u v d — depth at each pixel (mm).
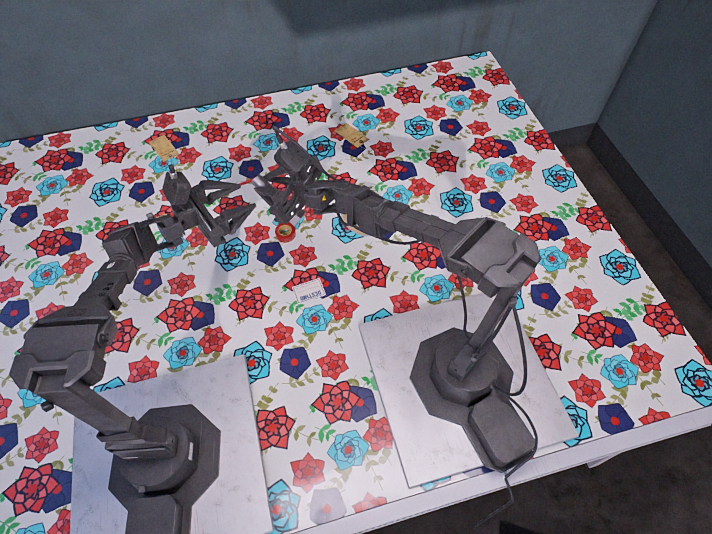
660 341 1129
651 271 2062
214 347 1136
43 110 1594
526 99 2112
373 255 1266
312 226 1318
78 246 1295
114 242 824
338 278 1230
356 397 1069
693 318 1946
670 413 1042
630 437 1020
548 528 1566
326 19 1592
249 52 1614
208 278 1236
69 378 617
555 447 1009
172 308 1192
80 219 1342
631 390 1069
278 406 1061
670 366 1097
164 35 1501
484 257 706
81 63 1505
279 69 1691
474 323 1143
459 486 975
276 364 1112
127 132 1521
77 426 1032
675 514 1584
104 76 1555
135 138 1507
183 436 936
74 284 1233
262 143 1488
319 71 1737
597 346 1124
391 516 948
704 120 1801
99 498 958
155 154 1469
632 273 1225
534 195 1364
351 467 993
